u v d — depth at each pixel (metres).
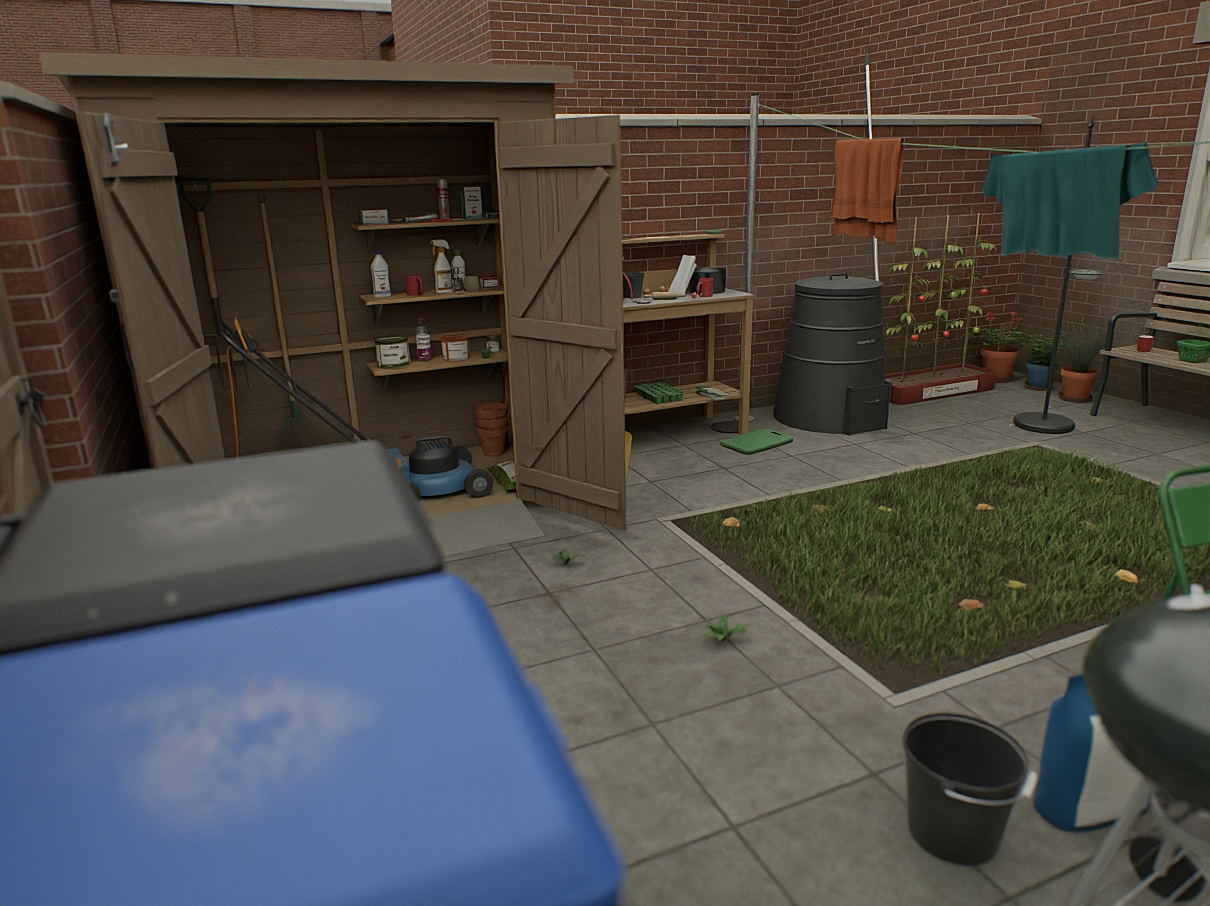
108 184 2.531
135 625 1.141
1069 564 3.399
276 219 4.083
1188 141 5.071
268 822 0.725
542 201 3.439
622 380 3.436
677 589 3.282
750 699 2.601
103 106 2.944
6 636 1.093
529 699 0.926
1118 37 5.362
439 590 1.117
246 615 1.067
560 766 0.805
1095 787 2.020
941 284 5.767
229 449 4.308
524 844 0.697
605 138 3.163
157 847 0.701
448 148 4.313
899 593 3.157
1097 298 5.761
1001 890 1.905
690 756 2.357
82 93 2.906
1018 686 2.634
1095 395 5.310
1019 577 3.304
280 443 4.403
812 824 2.106
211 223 3.974
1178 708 1.313
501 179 3.546
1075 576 3.250
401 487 1.499
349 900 0.648
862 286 4.942
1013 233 3.379
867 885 1.926
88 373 2.801
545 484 3.859
